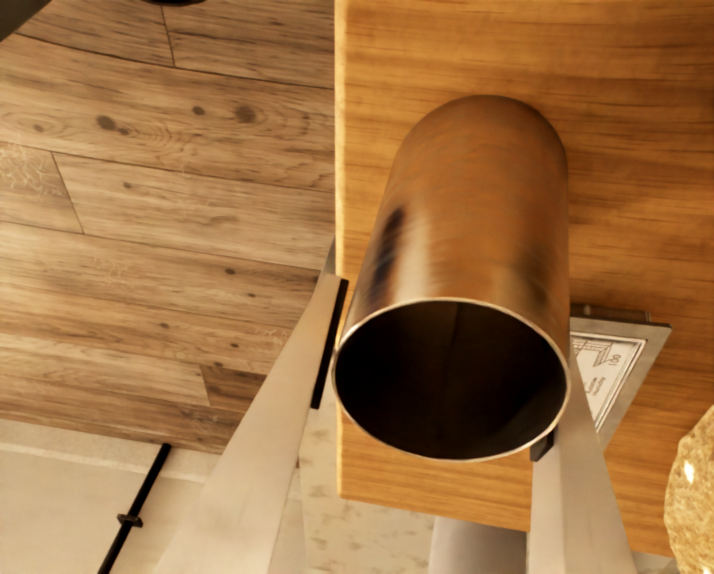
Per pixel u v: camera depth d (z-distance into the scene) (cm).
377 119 16.1
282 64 91.2
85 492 169.1
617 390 20.2
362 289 12.2
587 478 12.3
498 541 56.9
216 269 122.9
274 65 91.5
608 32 13.9
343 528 70.7
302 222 110.7
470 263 11.1
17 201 119.7
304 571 156.1
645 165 15.8
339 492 30.7
